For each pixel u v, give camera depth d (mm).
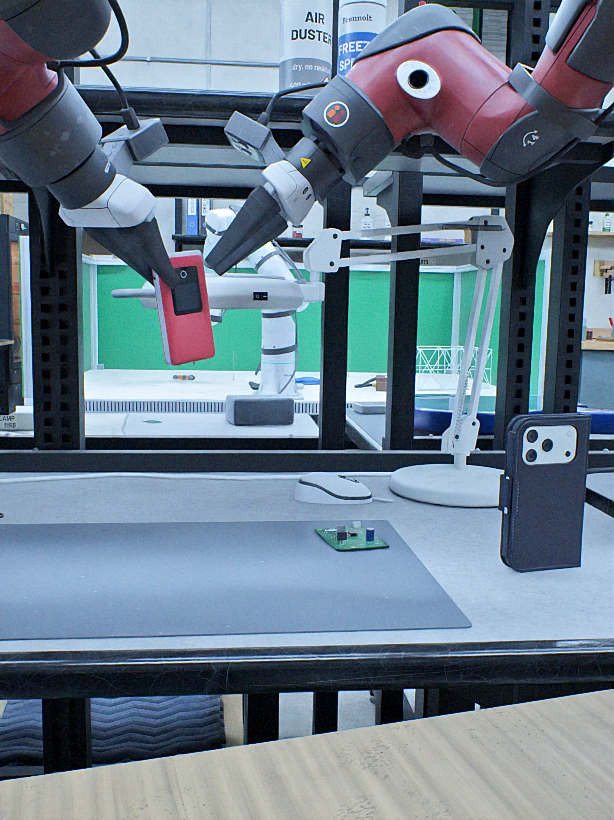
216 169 1362
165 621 656
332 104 717
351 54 1055
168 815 395
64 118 620
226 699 1859
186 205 4797
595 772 439
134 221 676
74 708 1362
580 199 1282
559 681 624
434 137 981
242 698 1953
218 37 4687
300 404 2859
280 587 741
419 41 730
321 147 758
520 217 1276
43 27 486
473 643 629
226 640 626
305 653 607
